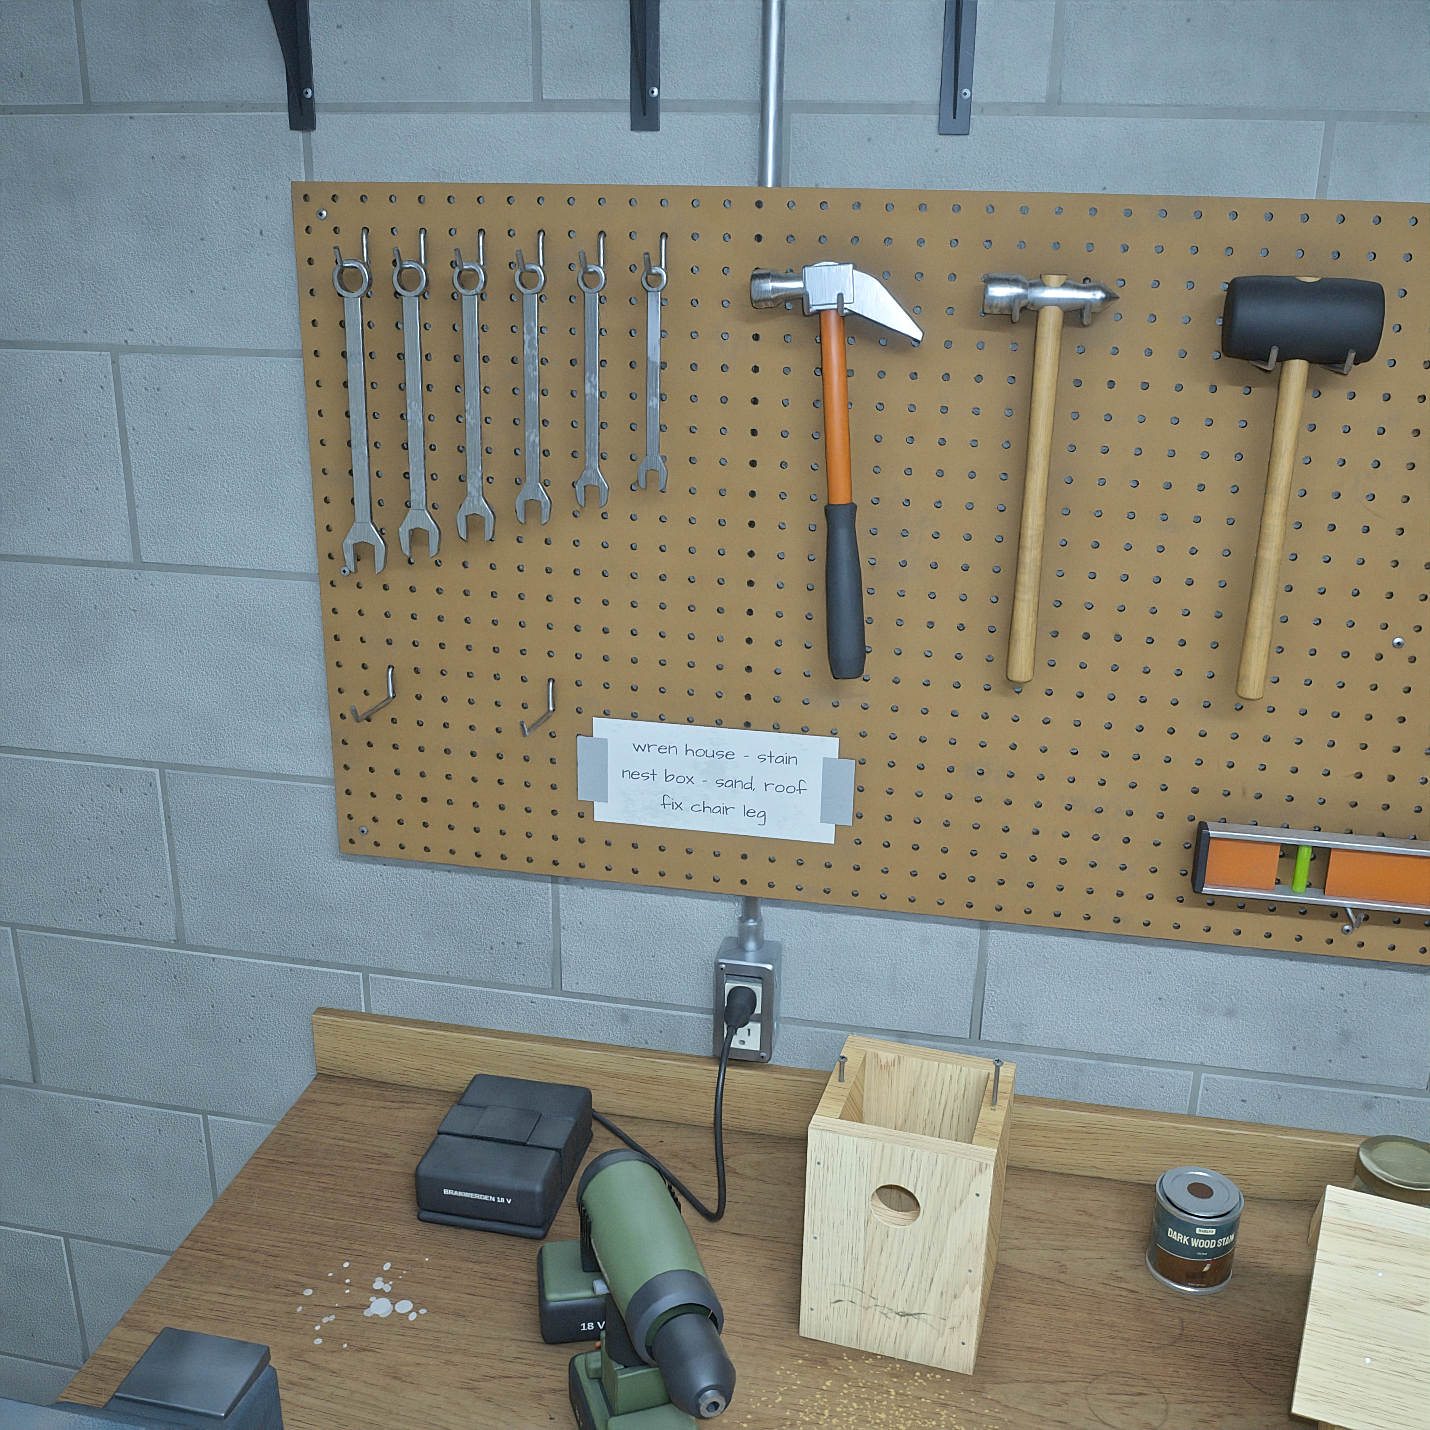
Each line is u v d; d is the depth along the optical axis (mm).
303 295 1263
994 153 1141
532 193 1196
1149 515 1182
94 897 1551
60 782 1512
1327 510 1153
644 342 1218
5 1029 1638
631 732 1334
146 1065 1613
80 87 1270
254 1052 1577
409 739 1383
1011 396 1173
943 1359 1164
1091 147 1126
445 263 1229
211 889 1518
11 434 1393
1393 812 1220
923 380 1183
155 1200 1677
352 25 1206
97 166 1289
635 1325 920
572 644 1319
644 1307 921
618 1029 1474
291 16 1199
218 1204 1342
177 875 1524
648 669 1312
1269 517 1113
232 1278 1252
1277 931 1275
